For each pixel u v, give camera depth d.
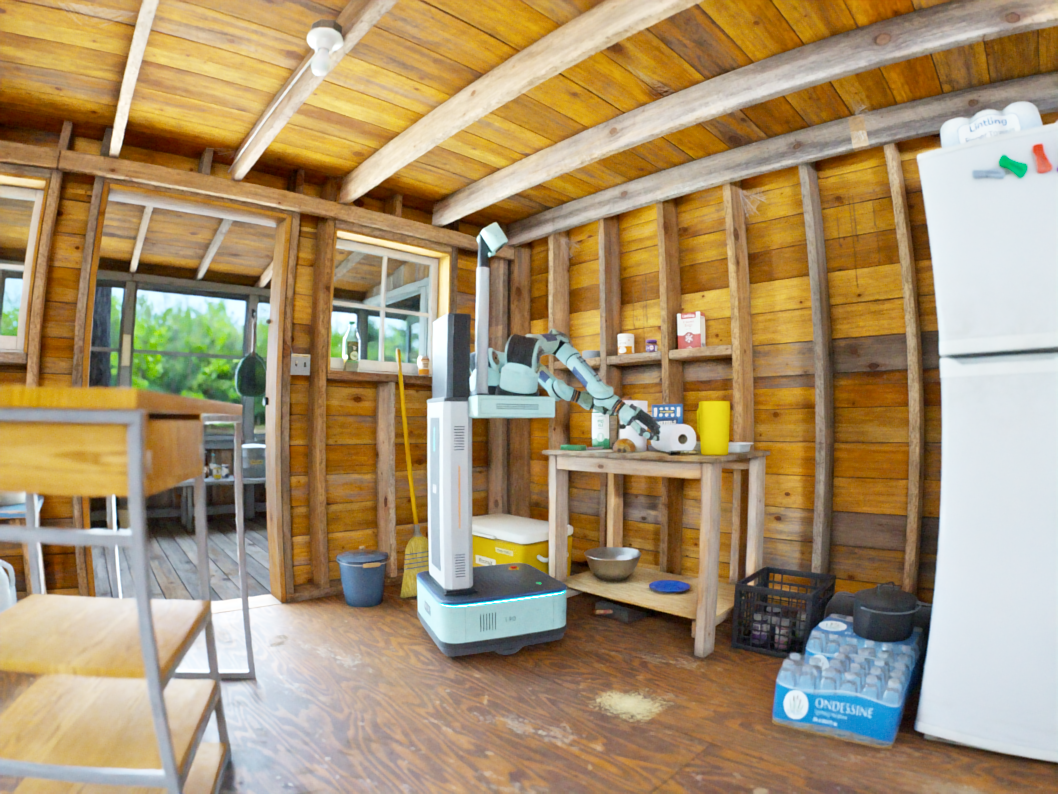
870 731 1.267
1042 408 1.037
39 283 1.827
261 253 4.443
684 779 1.235
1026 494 1.058
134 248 3.864
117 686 1.080
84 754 0.785
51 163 1.794
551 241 3.445
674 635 2.277
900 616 1.515
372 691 1.733
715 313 2.782
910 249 1.985
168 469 0.963
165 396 0.956
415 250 3.268
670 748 1.392
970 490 1.175
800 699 1.421
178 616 1.092
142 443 0.828
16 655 0.742
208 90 1.866
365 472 3.109
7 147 1.647
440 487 2.152
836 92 1.906
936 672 1.192
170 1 1.325
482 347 2.309
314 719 1.505
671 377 2.831
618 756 1.367
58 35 1.323
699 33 1.656
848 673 1.359
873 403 2.194
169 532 3.969
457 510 2.119
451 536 2.104
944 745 1.180
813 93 1.939
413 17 1.591
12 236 3.175
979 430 1.163
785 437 2.495
